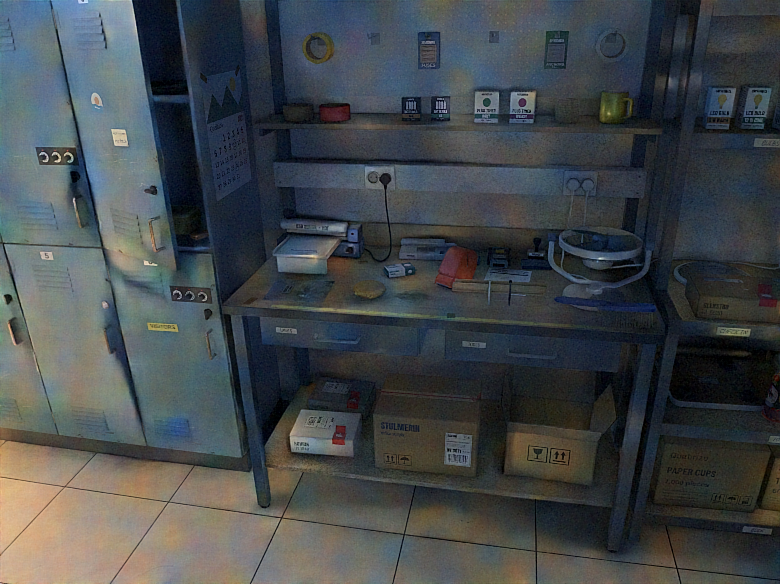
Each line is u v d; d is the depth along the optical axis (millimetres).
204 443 2461
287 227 2328
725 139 1784
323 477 2496
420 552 2138
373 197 2396
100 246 2177
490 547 2150
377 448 2206
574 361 1862
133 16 1658
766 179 2096
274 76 2220
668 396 2082
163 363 2335
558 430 2009
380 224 2398
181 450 2555
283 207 2421
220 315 2198
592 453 2076
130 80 1761
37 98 1992
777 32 1915
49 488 2461
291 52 2197
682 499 2108
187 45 1859
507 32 2036
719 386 2089
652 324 1764
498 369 2596
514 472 2179
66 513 2334
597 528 2215
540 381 2291
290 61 2210
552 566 2068
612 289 1955
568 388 2270
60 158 2061
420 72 2140
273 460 2291
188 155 2453
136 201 1955
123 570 2087
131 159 1892
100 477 2517
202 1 1928
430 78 2142
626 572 2036
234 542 2194
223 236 2177
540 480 2162
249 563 2108
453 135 2242
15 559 2133
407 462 2207
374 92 2198
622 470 1967
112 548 2176
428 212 2378
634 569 2046
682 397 2034
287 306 1951
